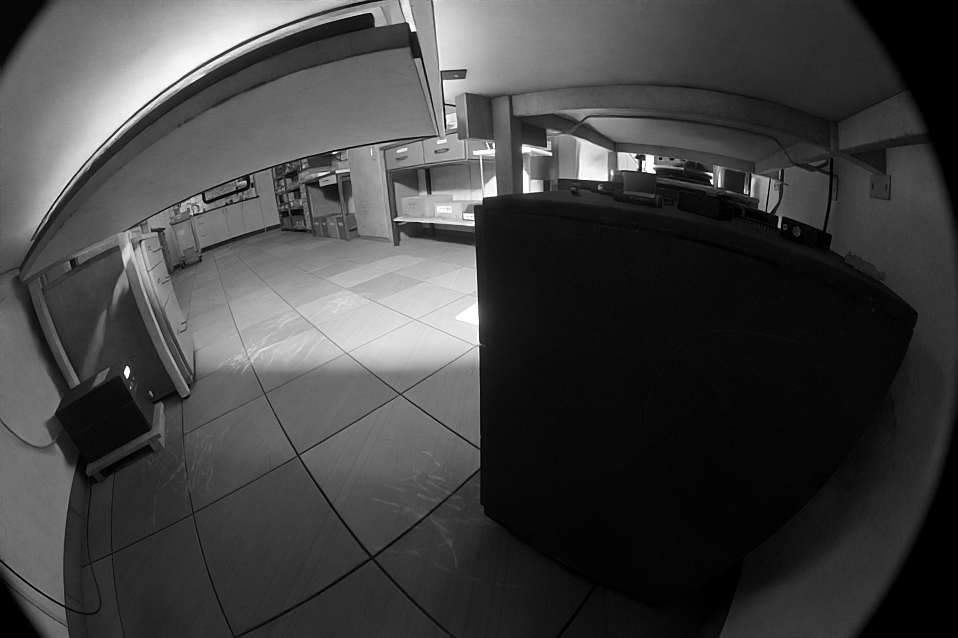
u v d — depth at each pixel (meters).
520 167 0.506
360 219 2.980
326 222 3.431
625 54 0.200
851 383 0.063
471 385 0.859
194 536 0.380
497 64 0.285
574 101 0.363
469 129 0.443
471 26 0.185
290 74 0.115
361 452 0.653
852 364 0.062
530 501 0.361
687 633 0.183
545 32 0.187
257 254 3.296
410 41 0.111
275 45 0.103
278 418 0.756
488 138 0.480
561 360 0.246
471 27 0.187
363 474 0.596
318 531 0.460
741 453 0.143
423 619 0.315
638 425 0.210
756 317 0.120
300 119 0.213
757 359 0.125
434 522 0.489
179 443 0.620
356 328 1.232
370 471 0.603
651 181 0.273
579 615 0.288
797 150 0.216
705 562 0.177
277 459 0.621
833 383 0.077
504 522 0.440
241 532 0.425
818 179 0.233
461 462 0.618
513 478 0.366
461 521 0.488
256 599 0.301
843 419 0.068
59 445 0.289
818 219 0.260
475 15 0.164
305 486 0.557
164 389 0.770
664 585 0.227
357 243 2.942
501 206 0.229
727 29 0.079
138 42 0.053
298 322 1.331
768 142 0.299
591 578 0.344
